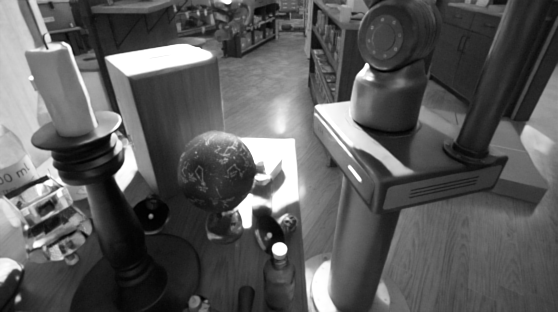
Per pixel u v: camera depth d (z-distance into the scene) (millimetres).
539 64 2237
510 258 1299
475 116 486
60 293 373
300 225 474
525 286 1185
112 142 270
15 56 561
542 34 2185
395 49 523
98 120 270
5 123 541
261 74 3533
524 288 1177
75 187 438
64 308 357
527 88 2352
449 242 1374
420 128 621
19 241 444
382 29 528
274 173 573
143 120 435
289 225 434
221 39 542
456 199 1630
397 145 561
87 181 256
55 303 362
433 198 526
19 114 570
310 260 1232
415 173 487
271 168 560
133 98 415
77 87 237
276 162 577
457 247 1350
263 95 2951
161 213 477
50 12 3143
